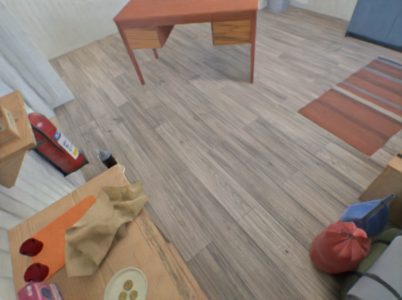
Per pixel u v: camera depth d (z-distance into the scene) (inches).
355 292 36.93
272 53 105.96
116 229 21.77
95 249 21.35
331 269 44.65
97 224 20.96
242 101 87.17
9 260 23.60
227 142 75.14
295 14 128.67
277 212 58.27
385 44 96.97
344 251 38.78
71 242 20.43
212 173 68.20
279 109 81.92
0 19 73.81
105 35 141.32
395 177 44.63
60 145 50.28
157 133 81.88
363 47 99.93
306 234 54.06
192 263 53.14
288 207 58.74
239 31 77.10
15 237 24.94
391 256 38.97
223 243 55.11
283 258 51.45
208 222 58.85
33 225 25.59
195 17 75.46
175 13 75.73
